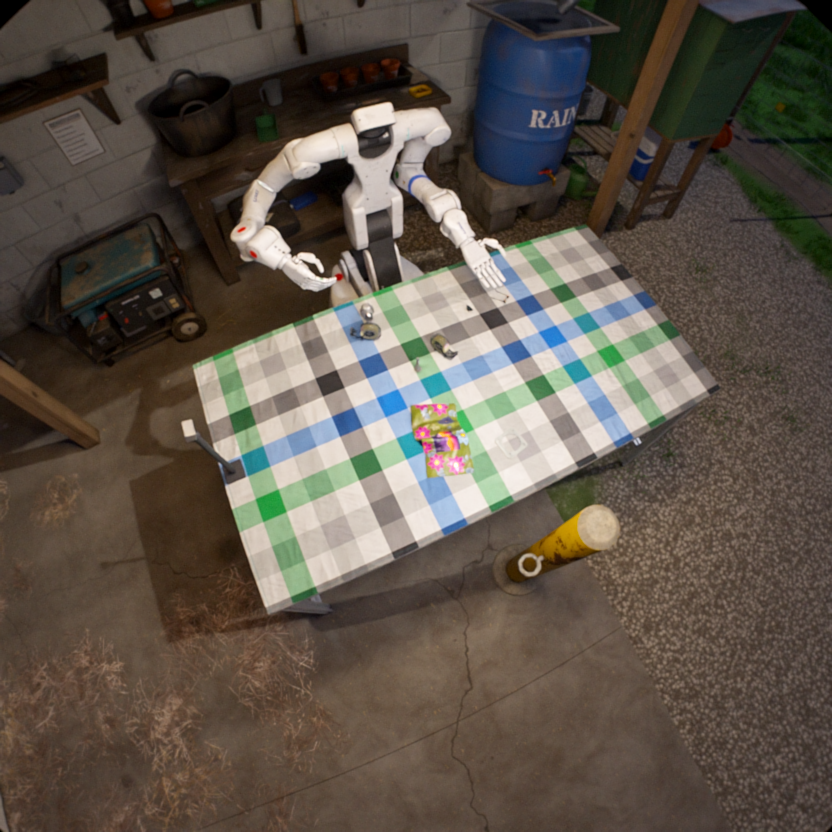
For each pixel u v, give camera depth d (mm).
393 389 1379
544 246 1639
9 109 1377
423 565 1935
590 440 1307
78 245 2289
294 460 1284
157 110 1753
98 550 1934
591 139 2857
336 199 2596
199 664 1738
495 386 1383
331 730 1642
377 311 1504
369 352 1435
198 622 1815
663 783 1512
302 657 1766
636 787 1513
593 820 1466
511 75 1826
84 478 2088
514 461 1282
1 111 1375
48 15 1369
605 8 2038
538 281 1563
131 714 1628
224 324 2480
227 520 2013
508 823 1476
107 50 1568
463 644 1794
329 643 1795
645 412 1346
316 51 2013
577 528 1058
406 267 2148
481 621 1833
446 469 1263
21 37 1380
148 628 1793
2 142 1642
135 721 1615
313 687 1716
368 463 1281
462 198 2846
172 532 1983
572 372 1405
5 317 2371
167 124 1659
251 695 1693
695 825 1436
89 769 1520
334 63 2100
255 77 1998
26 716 1594
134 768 1534
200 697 1679
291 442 1307
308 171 1306
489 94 1997
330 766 1578
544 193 2600
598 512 1055
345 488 1250
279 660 1758
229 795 1511
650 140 2404
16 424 2222
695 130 2140
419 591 1888
